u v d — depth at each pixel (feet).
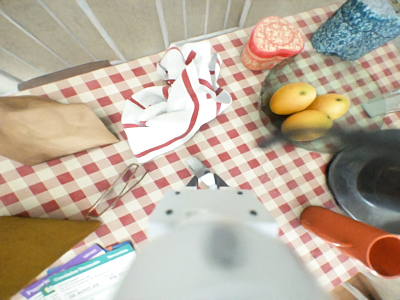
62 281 0.635
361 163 0.837
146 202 0.718
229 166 0.787
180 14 1.596
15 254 0.432
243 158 0.801
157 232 0.270
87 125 0.600
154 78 0.778
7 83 1.588
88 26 1.359
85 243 0.670
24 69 1.513
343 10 0.726
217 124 0.799
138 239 0.699
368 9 0.656
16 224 0.576
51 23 1.229
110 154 0.717
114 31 1.496
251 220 0.266
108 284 0.656
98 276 0.654
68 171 0.687
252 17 1.863
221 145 0.792
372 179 0.768
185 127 0.611
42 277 0.638
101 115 0.727
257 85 0.851
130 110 0.598
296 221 0.808
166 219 0.272
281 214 0.800
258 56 0.737
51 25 1.242
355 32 0.753
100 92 0.737
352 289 1.163
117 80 0.752
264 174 0.808
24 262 0.409
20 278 0.367
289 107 0.672
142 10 1.407
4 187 0.649
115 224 0.692
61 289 0.632
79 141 0.614
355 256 0.534
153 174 0.734
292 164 0.835
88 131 0.609
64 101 0.712
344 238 0.576
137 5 1.349
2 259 0.410
